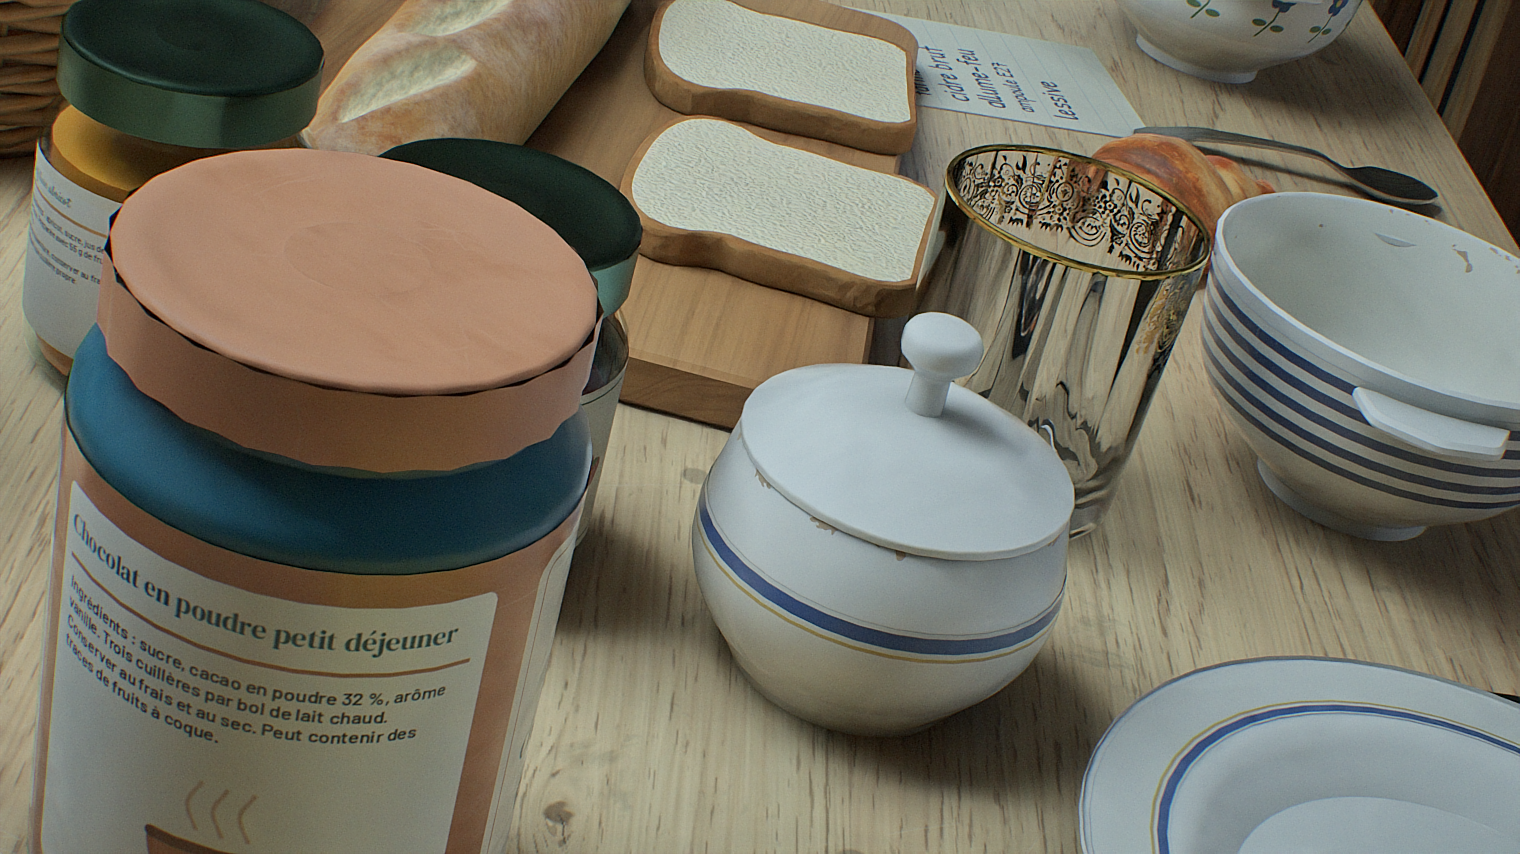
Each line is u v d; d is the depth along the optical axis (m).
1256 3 1.027
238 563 0.399
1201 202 0.863
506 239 0.446
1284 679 0.625
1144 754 0.582
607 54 0.888
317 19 0.855
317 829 0.428
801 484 0.560
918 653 0.560
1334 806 0.603
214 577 0.402
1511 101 1.757
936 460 0.565
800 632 0.563
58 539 0.430
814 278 0.748
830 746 0.586
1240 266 0.772
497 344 0.411
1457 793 0.614
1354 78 1.136
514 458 0.418
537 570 0.428
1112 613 0.669
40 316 0.633
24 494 0.596
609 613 0.613
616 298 0.574
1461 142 1.844
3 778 0.505
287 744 0.417
